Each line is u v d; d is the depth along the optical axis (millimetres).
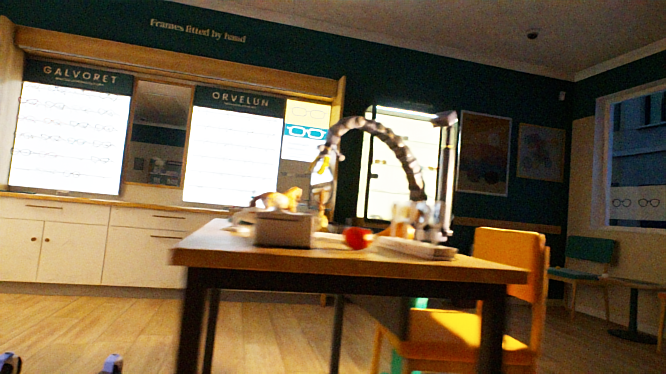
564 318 3785
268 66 3756
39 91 3236
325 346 2378
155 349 2090
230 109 3606
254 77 3457
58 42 3107
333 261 650
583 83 4465
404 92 4076
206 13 3642
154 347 2116
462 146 4203
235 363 2002
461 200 4175
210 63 3374
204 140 3525
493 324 748
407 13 3543
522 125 4391
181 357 616
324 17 3757
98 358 1910
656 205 3695
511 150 4348
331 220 3402
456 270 702
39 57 3292
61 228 2936
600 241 3931
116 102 3369
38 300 2775
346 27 3888
